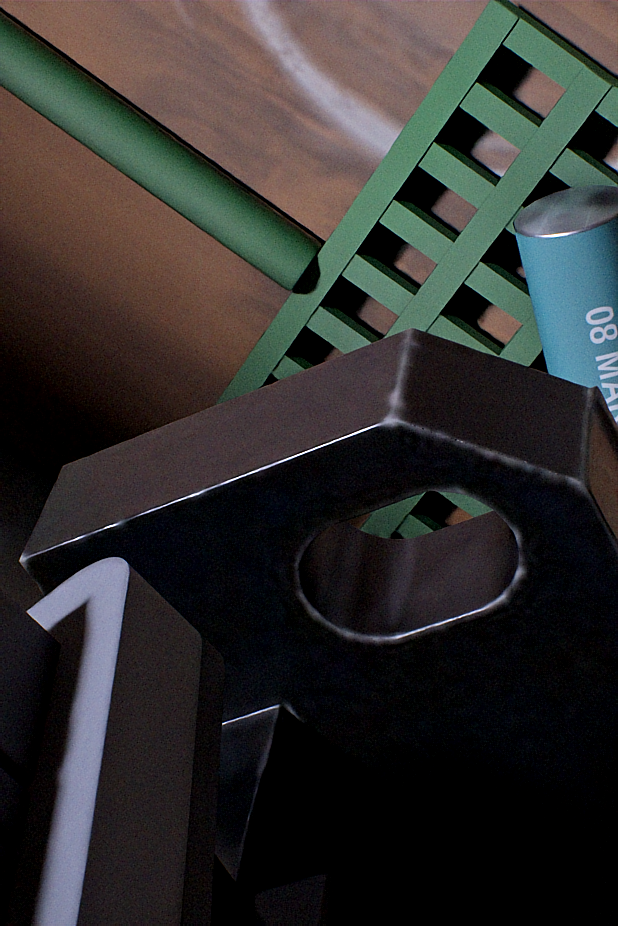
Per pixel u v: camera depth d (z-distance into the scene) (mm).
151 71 265
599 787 129
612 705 125
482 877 135
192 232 277
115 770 78
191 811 81
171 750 83
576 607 121
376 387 120
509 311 262
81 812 75
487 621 123
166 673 87
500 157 256
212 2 257
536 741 128
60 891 71
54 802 77
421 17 250
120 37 264
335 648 126
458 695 126
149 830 77
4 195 283
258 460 120
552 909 135
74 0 264
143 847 76
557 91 249
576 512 117
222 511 121
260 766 124
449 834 133
